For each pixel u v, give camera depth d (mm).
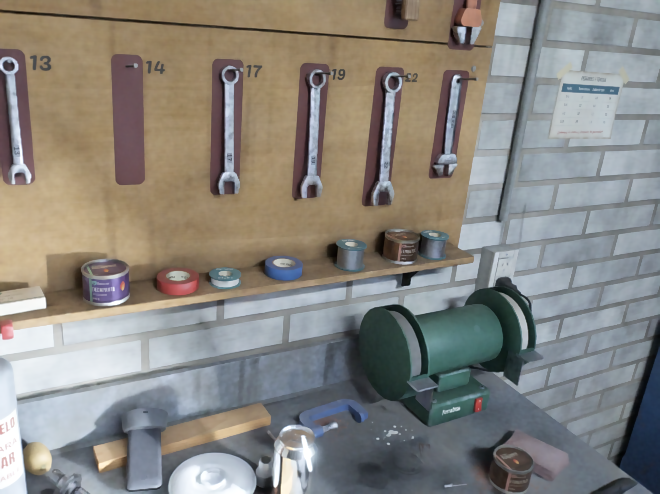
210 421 1087
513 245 1425
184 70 911
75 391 1004
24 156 848
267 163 1029
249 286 1005
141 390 1056
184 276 994
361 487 996
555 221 1467
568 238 1514
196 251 1024
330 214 1127
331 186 1106
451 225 1283
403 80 1101
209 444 1060
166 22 877
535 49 1224
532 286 1512
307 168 1050
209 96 942
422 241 1201
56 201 889
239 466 988
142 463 968
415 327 1092
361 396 1234
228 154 970
